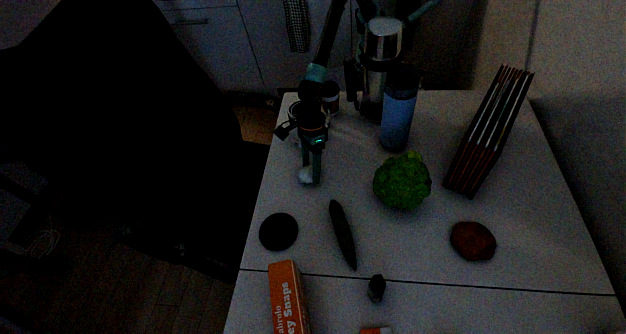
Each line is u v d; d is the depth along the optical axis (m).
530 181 0.733
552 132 0.833
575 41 0.747
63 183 0.709
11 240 1.655
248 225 1.012
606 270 0.636
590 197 0.689
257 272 0.670
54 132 0.672
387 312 0.594
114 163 0.788
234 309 0.628
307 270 0.661
